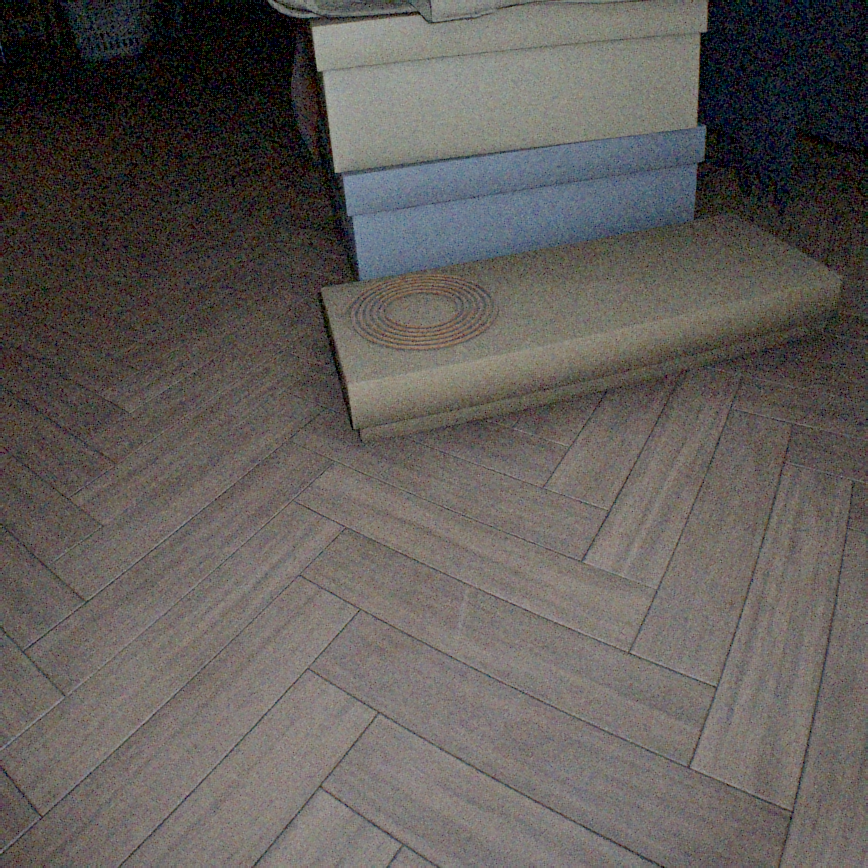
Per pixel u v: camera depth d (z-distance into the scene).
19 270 0.758
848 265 0.571
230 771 0.246
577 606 0.306
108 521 0.389
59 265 0.760
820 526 0.323
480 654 0.289
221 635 0.311
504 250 0.614
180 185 0.990
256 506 0.393
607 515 0.358
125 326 0.614
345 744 0.255
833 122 0.628
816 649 0.261
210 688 0.284
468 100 0.563
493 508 0.373
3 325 0.635
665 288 0.479
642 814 0.213
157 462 0.437
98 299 0.670
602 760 0.235
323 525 0.375
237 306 0.630
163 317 0.623
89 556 0.363
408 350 0.444
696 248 0.530
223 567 0.352
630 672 0.269
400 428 0.438
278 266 0.702
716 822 0.205
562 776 0.232
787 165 0.603
